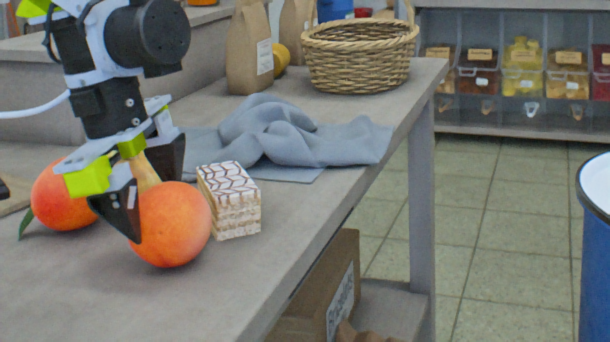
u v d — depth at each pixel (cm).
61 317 55.0
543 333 175.8
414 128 147.4
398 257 216.4
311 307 119.2
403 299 149.7
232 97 121.9
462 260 213.7
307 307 119.2
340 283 133.4
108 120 58.7
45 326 53.8
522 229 233.9
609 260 85.0
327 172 85.2
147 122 61.1
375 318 142.8
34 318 54.9
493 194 263.6
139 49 54.4
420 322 142.3
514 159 300.7
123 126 59.2
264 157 90.2
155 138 65.3
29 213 70.0
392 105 114.8
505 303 189.7
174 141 65.4
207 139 97.9
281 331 117.9
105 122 58.7
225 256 64.4
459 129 316.4
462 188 270.0
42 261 64.2
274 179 82.7
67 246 67.0
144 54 54.3
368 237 230.2
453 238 228.4
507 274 204.9
